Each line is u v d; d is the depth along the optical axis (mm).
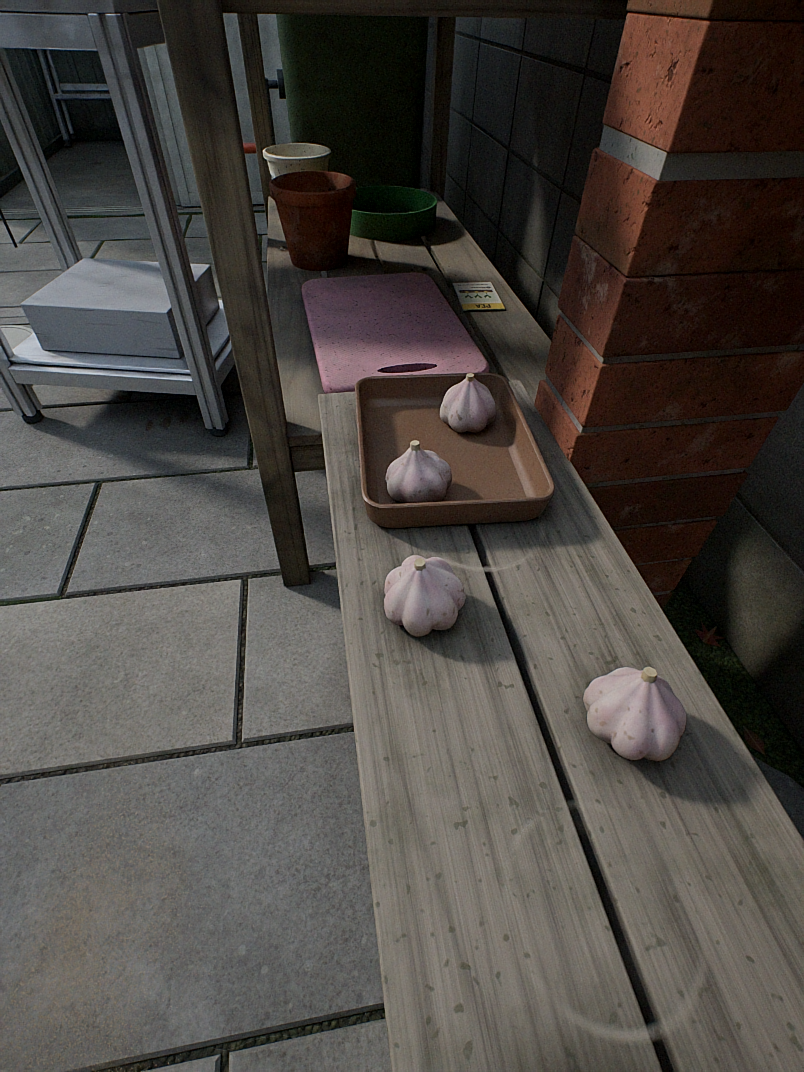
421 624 336
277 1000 547
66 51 3061
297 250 1089
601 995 231
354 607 371
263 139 1403
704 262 377
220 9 435
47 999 544
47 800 675
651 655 348
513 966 237
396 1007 227
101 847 640
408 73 1459
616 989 232
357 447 498
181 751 725
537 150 1324
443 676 335
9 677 792
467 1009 227
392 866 263
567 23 1126
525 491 452
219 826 658
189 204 2381
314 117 1495
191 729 742
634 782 293
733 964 239
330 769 707
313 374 824
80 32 739
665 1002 229
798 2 282
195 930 586
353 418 530
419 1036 221
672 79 313
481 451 490
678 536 592
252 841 647
